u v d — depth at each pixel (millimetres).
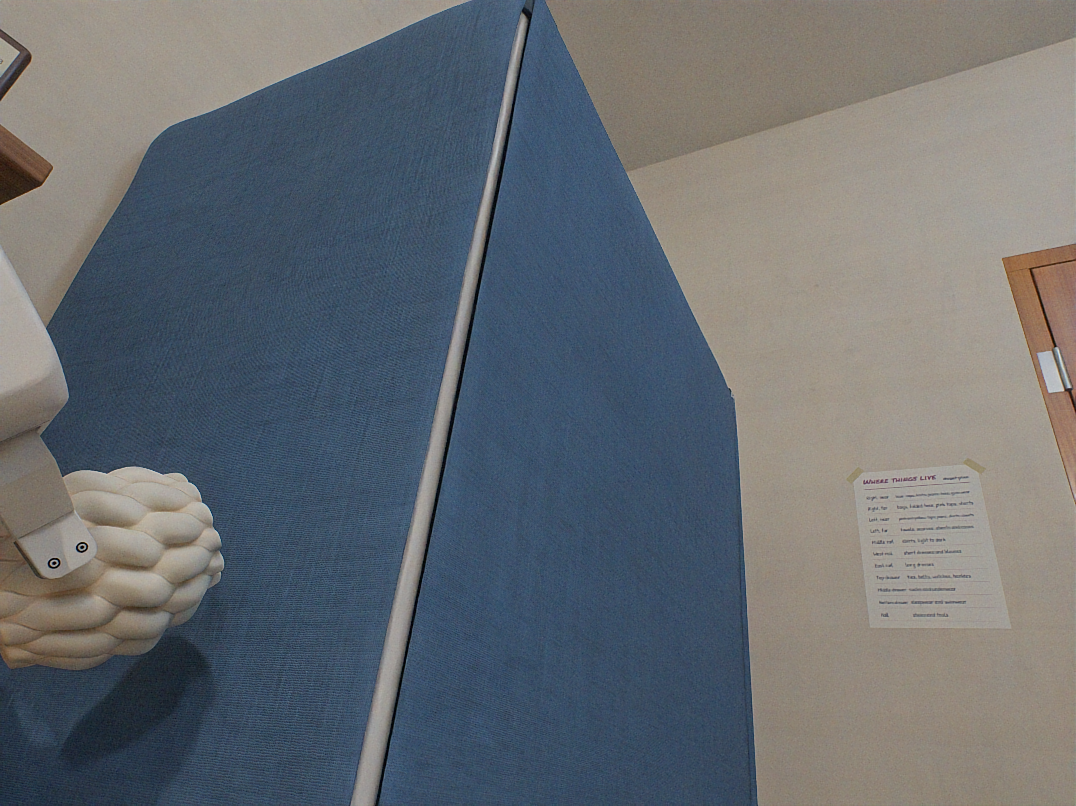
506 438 418
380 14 1213
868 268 1611
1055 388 1304
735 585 896
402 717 302
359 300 432
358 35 1147
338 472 365
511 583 398
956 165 1645
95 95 722
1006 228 1509
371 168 510
